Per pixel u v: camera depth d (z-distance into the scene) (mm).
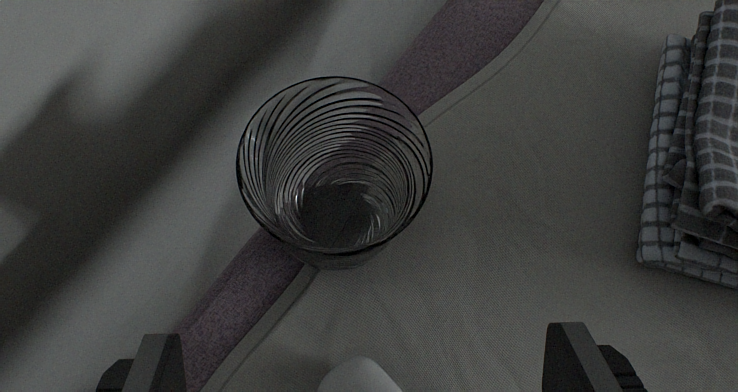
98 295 632
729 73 414
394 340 423
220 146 659
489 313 431
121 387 154
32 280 510
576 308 435
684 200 396
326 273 431
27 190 433
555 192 455
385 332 424
